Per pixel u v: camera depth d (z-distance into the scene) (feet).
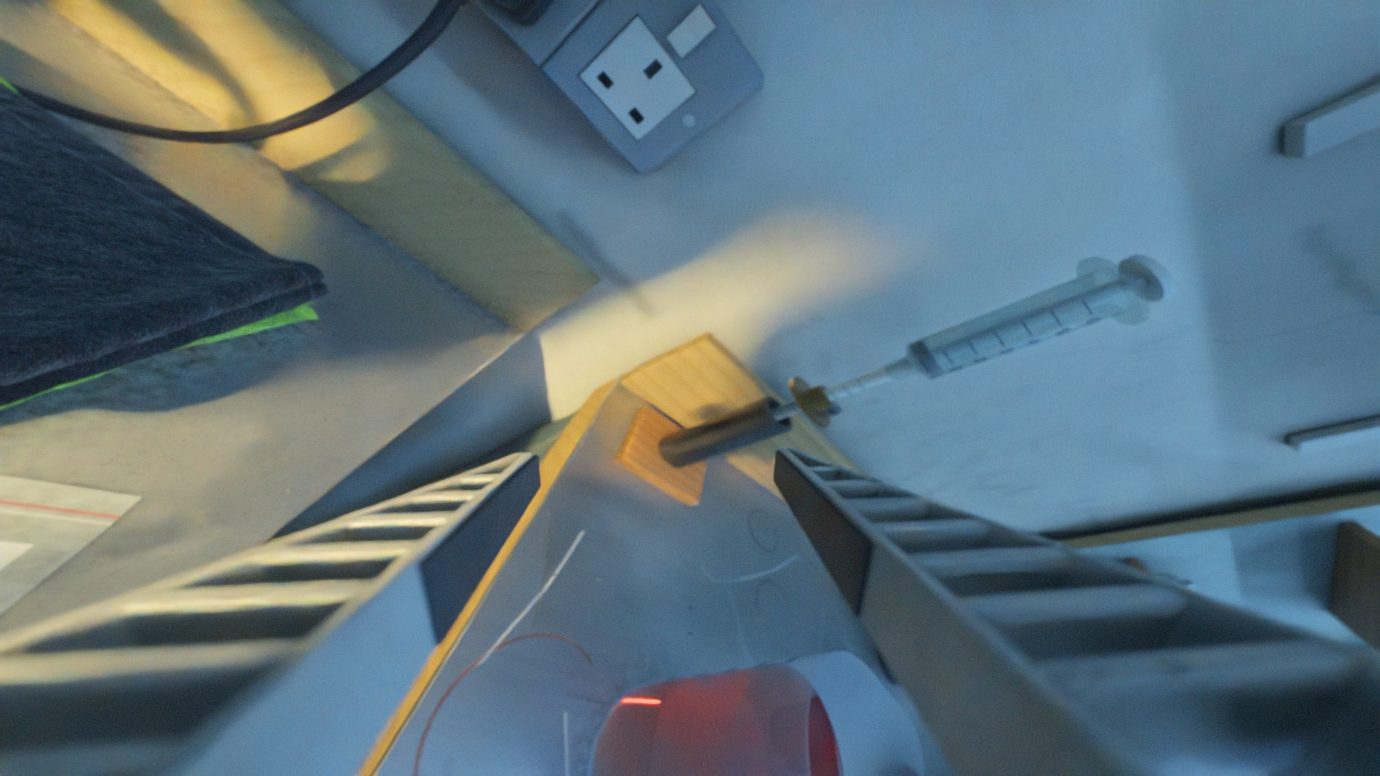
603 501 0.937
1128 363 1.155
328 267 0.820
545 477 0.938
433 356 0.887
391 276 0.918
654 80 0.684
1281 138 0.771
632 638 0.802
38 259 0.467
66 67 0.672
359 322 0.806
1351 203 0.836
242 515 0.544
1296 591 1.805
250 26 0.698
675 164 0.886
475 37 0.760
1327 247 0.899
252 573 0.173
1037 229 0.921
